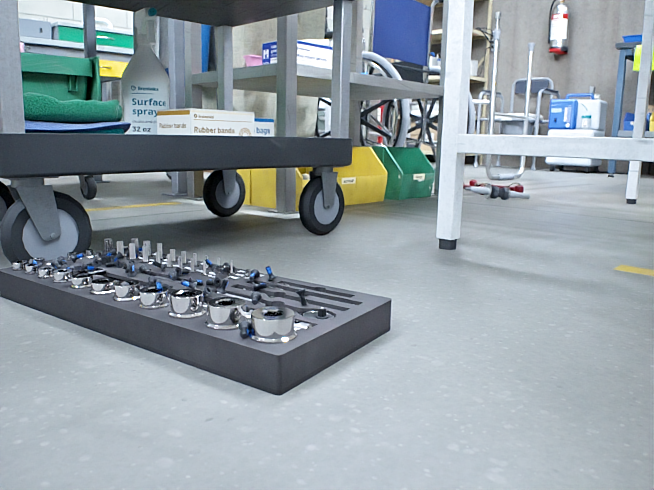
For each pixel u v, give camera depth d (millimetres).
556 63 4611
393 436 376
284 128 1445
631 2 4138
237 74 1553
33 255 742
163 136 819
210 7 1153
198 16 1240
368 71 2540
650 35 1839
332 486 320
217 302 495
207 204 1361
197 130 938
